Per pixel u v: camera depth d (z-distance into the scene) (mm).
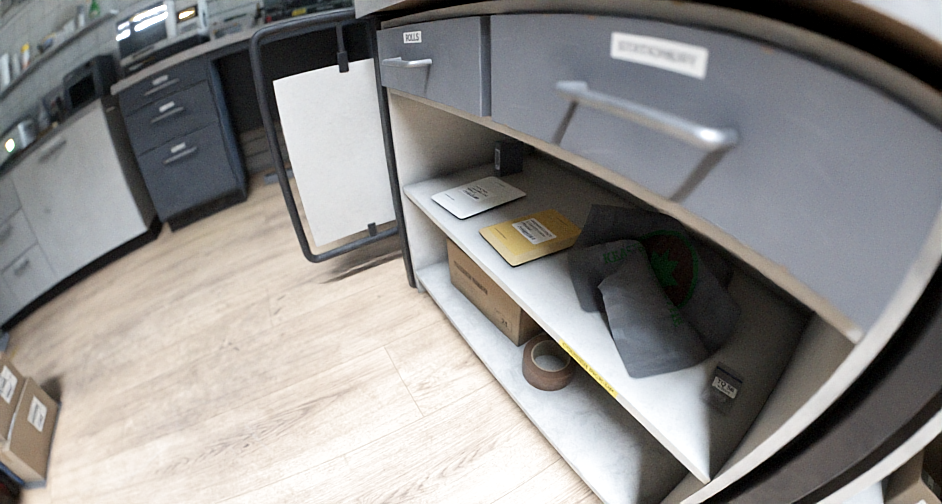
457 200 727
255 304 999
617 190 784
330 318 960
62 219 849
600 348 441
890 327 109
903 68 97
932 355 76
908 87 64
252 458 602
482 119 426
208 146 1288
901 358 99
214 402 700
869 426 118
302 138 721
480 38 334
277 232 1347
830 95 103
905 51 69
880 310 107
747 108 150
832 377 153
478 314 857
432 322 952
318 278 1102
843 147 107
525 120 329
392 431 696
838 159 112
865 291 115
